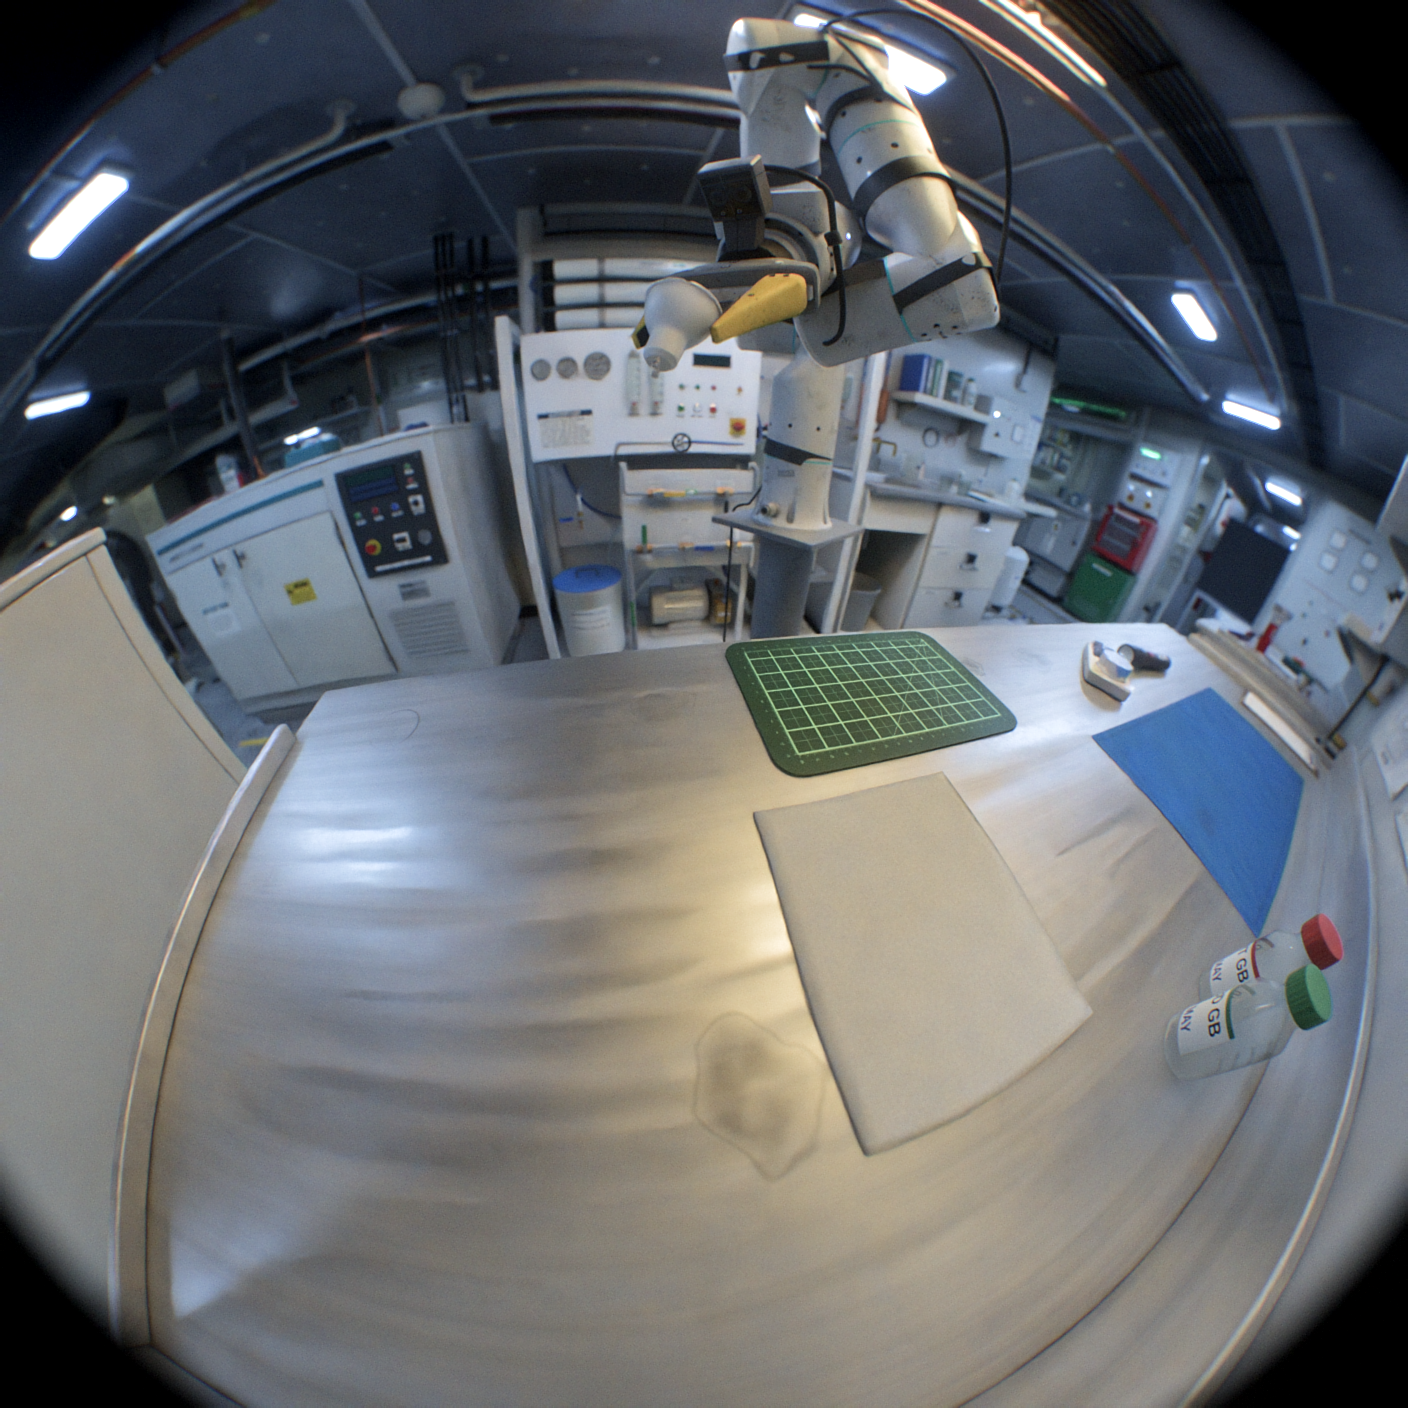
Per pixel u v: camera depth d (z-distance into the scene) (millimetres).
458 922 178
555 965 168
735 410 1241
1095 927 167
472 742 284
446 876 198
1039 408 1701
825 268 205
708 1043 144
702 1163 102
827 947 178
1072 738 306
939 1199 77
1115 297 614
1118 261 474
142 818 170
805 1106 120
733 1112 120
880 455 1841
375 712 304
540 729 299
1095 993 135
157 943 144
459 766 264
